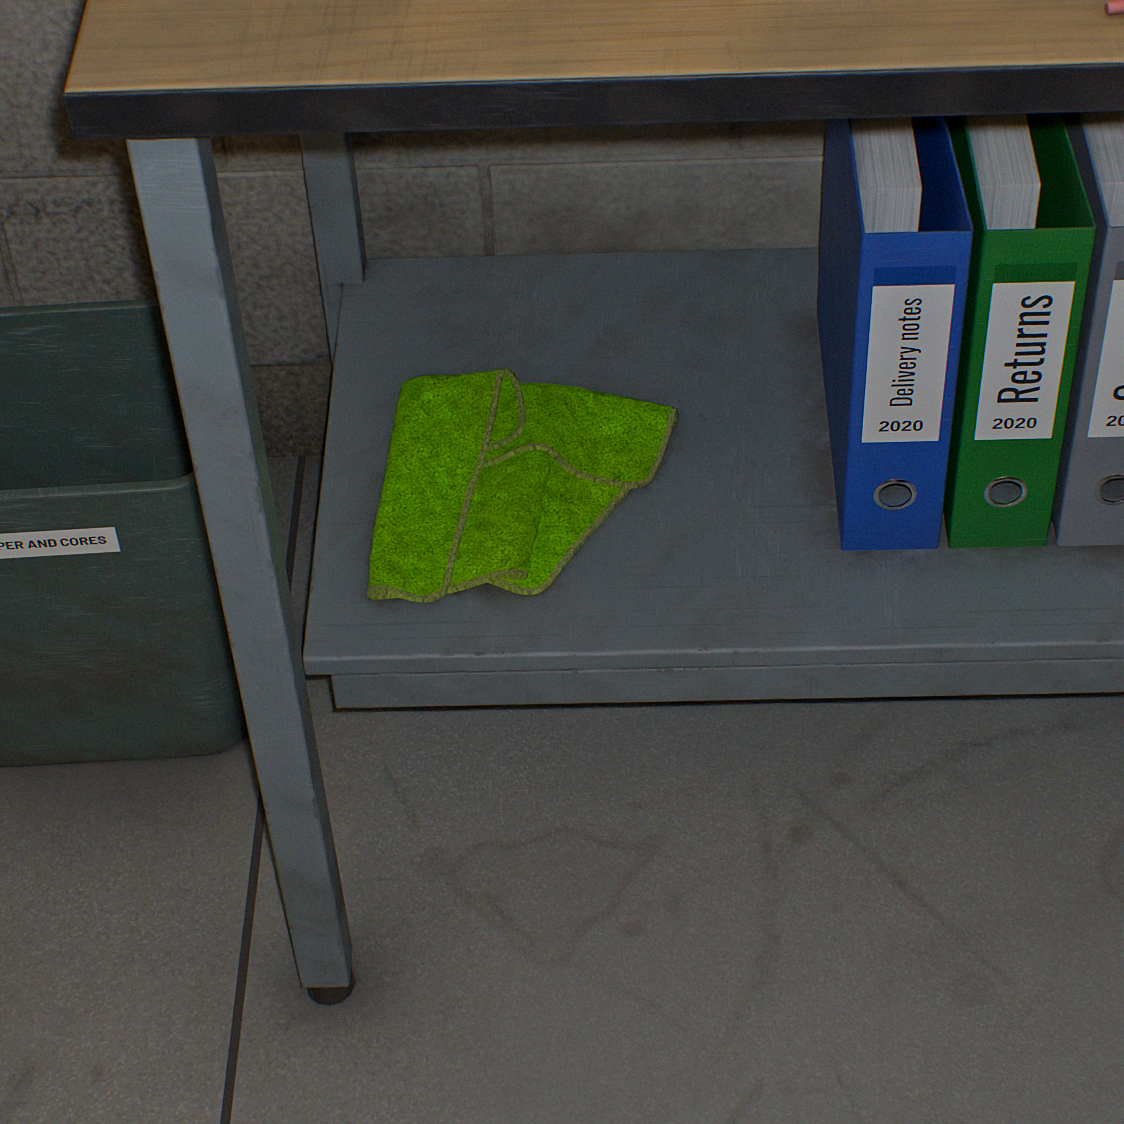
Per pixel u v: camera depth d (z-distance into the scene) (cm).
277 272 223.0
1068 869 201.6
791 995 194.0
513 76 126.0
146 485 186.2
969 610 184.7
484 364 206.5
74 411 208.7
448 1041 192.3
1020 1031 190.9
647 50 127.1
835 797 207.8
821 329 203.7
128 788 211.5
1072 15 127.9
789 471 196.0
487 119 127.5
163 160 133.5
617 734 213.6
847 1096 187.4
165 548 192.1
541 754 212.4
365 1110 188.2
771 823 206.1
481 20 129.6
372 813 208.5
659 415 198.8
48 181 215.5
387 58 127.5
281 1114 188.2
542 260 216.0
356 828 207.4
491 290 213.3
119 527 189.9
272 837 178.7
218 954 198.9
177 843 207.0
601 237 219.8
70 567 193.2
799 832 205.4
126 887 204.0
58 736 210.1
